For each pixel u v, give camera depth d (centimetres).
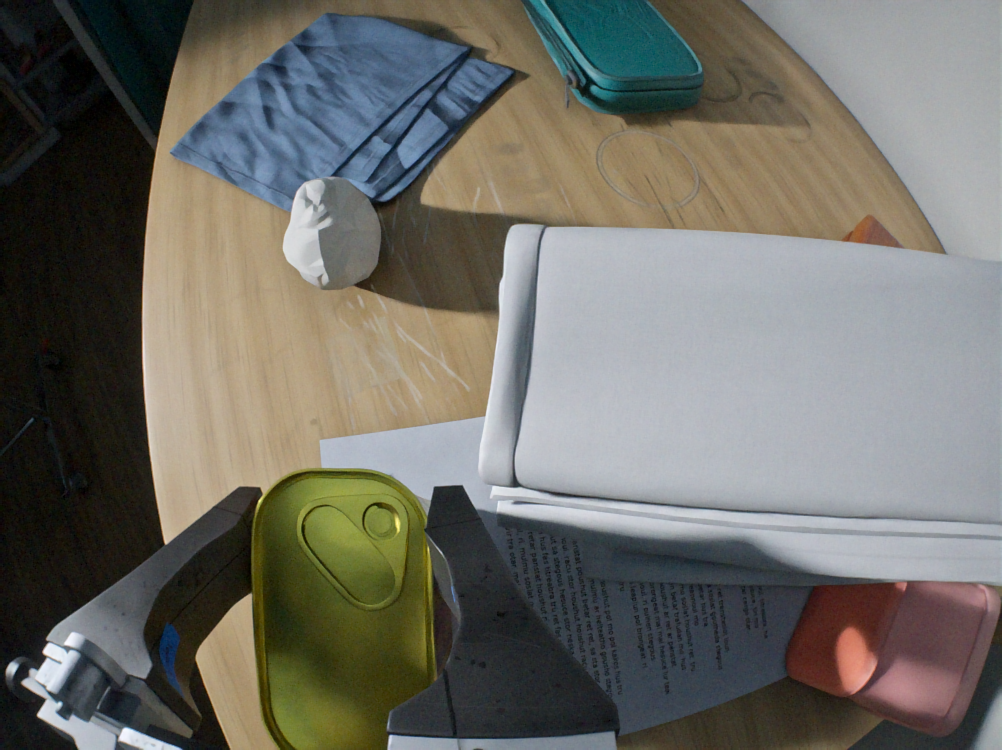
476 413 23.1
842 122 31.5
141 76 92.6
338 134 28.2
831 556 13.8
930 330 12.3
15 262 125.2
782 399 14.0
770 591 20.2
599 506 17.2
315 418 22.9
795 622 19.6
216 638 19.1
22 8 88.7
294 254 21.8
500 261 25.7
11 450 102.2
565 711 7.2
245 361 23.7
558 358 16.5
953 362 12.0
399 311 24.7
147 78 95.0
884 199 28.8
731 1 37.3
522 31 32.9
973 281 11.5
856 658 13.6
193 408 22.8
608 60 27.8
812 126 30.8
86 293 119.8
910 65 23.4
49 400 97.5
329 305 24.8
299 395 23.2
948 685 11.5
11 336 114.9
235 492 14.0
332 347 24.0
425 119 28.8
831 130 30.9
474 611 9.6
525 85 30.4
